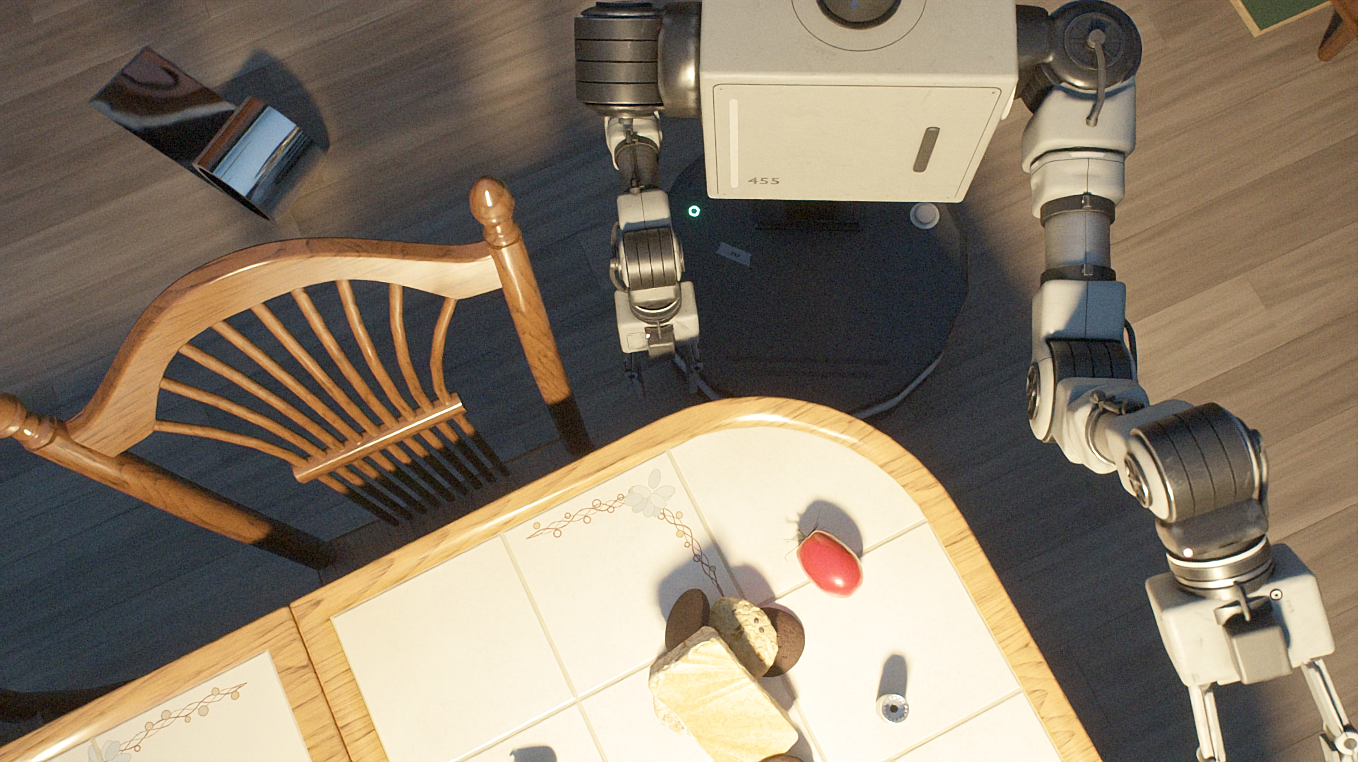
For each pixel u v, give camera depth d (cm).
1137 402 90.1
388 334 209.7
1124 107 105.6
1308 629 72.8
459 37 224.7
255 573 199.4
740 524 122.4
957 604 119.5
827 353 178.8
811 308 180.7
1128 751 186.9
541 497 123.9
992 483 198.8
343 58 224.4
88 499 203.8
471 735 117.9
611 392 205.4
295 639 121.0
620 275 128.4
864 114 107.7
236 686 120.0
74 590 199.8
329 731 118.5
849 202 176.0
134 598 199.0
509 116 220.0
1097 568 194.5
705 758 116.5
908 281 181.3
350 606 121.7
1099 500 197.4
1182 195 211.0
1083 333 104.2
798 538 121.8
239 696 119.7
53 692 155.5
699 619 114.4
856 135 111.8
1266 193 210.5
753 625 114.9
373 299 211.5
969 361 204.5
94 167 220.4
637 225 129.6
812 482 123.3
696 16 107.8
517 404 205.4
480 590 121.6
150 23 228.0
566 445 151.8
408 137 219.6
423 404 125.4
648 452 124.7
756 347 179.4
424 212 215.5
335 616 121.7
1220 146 213.2
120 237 216.5
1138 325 205.0
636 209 130.0
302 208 216.6
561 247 212.8
